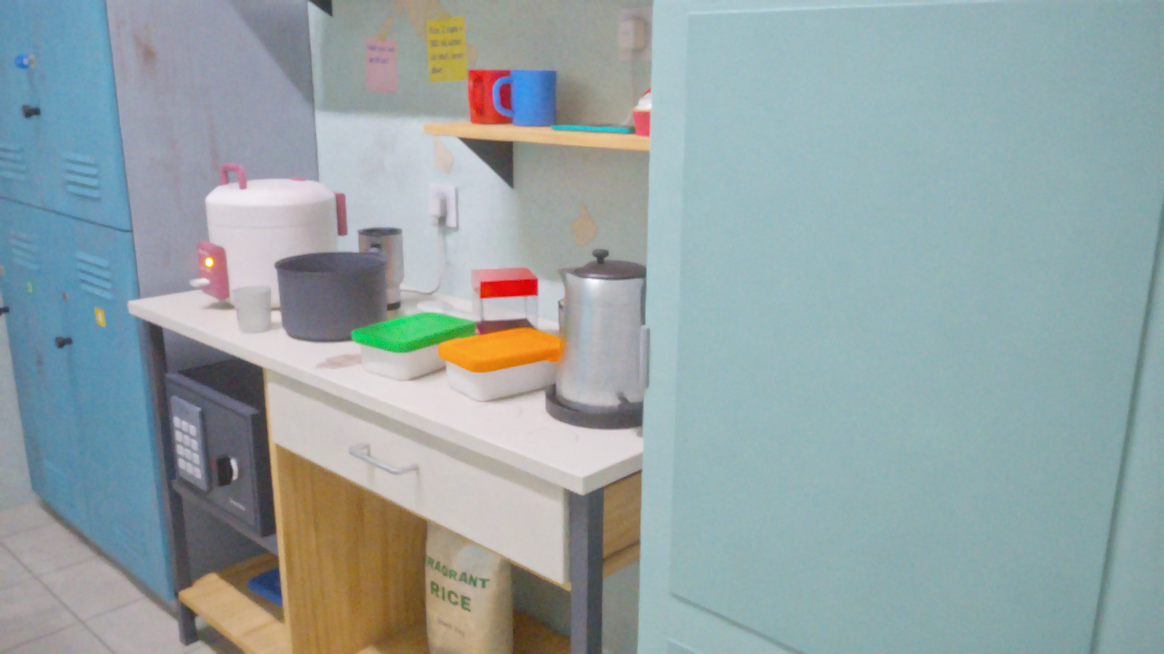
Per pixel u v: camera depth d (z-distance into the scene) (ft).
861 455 3.013
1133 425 2.471
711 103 3.146
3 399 9.193
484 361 4.510
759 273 3.143
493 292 5.315
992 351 2.670
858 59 2.776
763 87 3.004
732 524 3.419
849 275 2.924
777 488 3.256
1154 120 2.301
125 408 7.221
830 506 3.126
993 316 2.650
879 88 2.749
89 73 6.518
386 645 6.432
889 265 2.830
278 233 6.133
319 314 5.506
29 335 8.450
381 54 6.786
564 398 4.384
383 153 6.991
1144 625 2.545
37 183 7.600
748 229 3.140
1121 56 2.322
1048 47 2.428
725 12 3.047
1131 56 2.308
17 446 9.361
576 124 5.061
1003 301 2.624
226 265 6.217
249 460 5.924
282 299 5.608
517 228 6.169
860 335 2.937
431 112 6.535
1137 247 2.376
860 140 2.818
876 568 3.052
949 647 2.930
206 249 6.199
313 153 7.544
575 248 5.850
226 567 7.424
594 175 5.633
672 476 3.589
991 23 2.510
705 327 3.336
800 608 3.285
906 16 2.658
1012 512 2.717
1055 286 2.525
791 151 2.980
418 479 4.622
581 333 4.266
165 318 6.170
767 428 3.238
